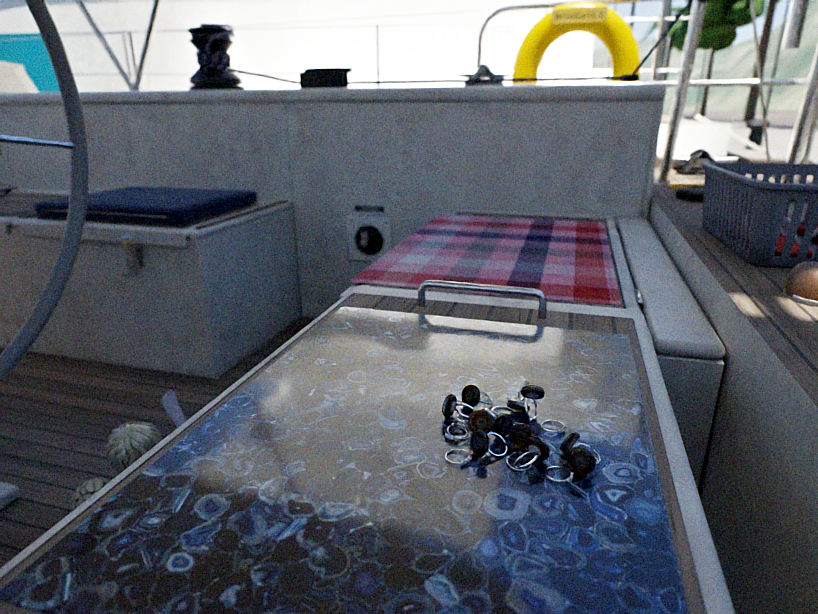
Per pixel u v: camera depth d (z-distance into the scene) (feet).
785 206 2.652
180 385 4.830
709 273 2.732
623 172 4.926
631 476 1.269
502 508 1.169
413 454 1.353
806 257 2.844
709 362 2.308
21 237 5.027
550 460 1.328
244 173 6.001
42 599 0.955
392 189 5.586
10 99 6.512
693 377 2.345
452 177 5.374
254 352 5.482
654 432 1.445
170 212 4.536
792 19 5.868
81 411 4.419
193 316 4.762
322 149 5.658
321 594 0.963
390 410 1.551
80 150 3.320
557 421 1.482
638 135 4.795
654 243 4.015
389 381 1.716
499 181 5.259
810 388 1.588
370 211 5.730
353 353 1.914
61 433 4.119
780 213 2.670
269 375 1.757
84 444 3.983
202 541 1.082
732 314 2.302
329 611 0.931
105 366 5.193
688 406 2.392
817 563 1.407
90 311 5.086
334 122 5.528
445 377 1.740
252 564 1.027
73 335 5.250
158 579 0.995
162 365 5.052
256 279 5.389
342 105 5.449
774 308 2.222
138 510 1.167
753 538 1.844
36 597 0.959
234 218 4.979
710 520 2.332
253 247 5.285
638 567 1.018
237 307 5.118
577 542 1.077
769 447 1.784
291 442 1.403
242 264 5.132
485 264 3.402
